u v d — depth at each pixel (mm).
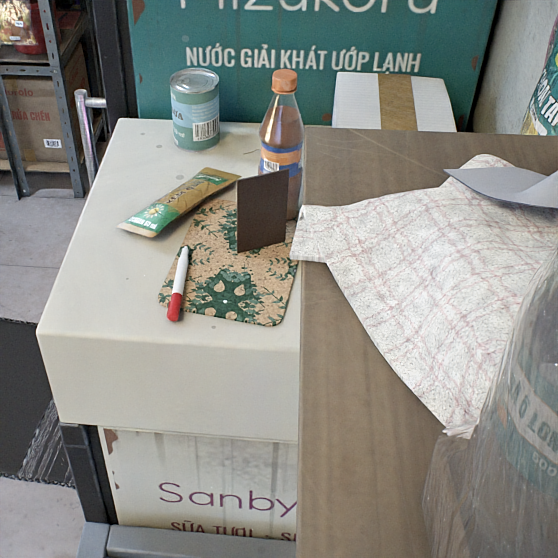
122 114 1255
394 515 318
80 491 1106
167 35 1148
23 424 2282
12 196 3204
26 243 2957
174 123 1134
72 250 974
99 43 1170
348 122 969
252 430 948
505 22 1056
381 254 428
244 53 1154
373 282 420
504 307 341
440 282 383
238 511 1093
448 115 976
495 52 1100
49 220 3068
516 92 988
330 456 341
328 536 311
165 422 958
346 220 448
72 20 3026
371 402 364
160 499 1095
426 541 309
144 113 1249
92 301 900
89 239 991
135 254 965
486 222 410
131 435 988
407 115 978
